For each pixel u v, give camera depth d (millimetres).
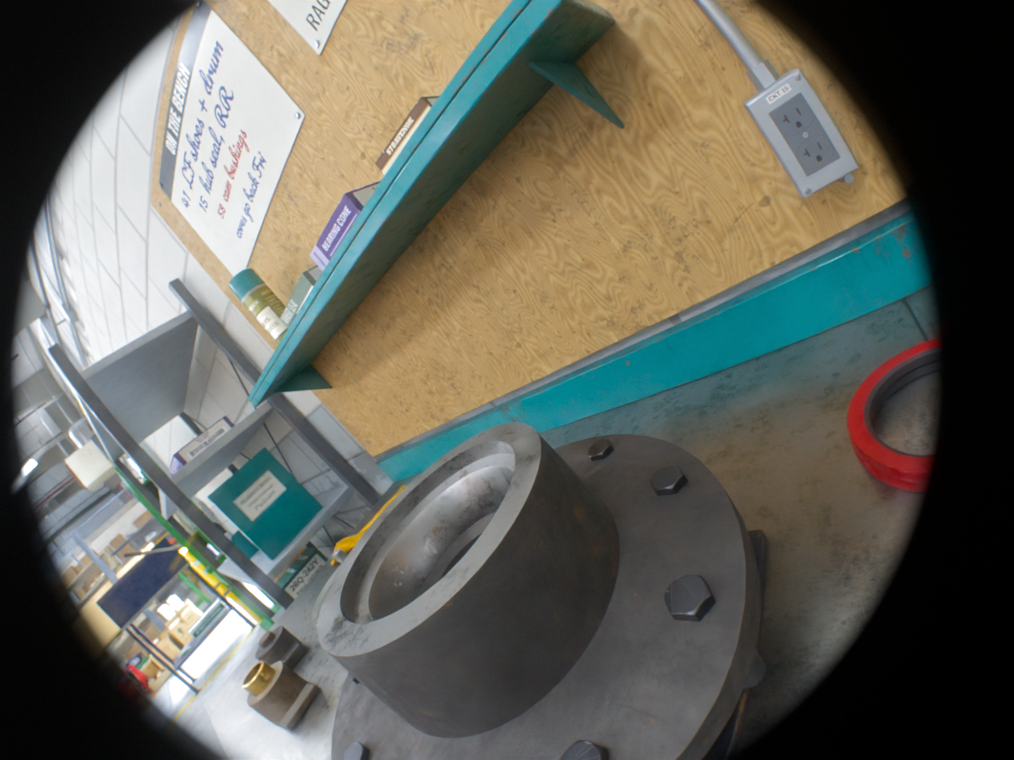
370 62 525
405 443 1114
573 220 523
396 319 804
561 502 218
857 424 286
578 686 177
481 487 325
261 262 925
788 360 445
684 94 384
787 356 452
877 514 240
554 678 184
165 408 1822
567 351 646
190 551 2755
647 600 194
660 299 525
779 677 207
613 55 394
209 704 720
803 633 219
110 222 1326
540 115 467
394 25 479
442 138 368
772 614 246
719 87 365
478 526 328
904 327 340
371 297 803
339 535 1965
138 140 949
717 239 450
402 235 575
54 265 2097
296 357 814
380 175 628
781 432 371
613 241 513
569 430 701
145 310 1612
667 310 529
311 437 1327
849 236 392
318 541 2264
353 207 492
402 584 296
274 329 843
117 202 1209
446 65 482
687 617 171
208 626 3704
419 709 189
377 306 810
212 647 4220
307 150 668
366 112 574
